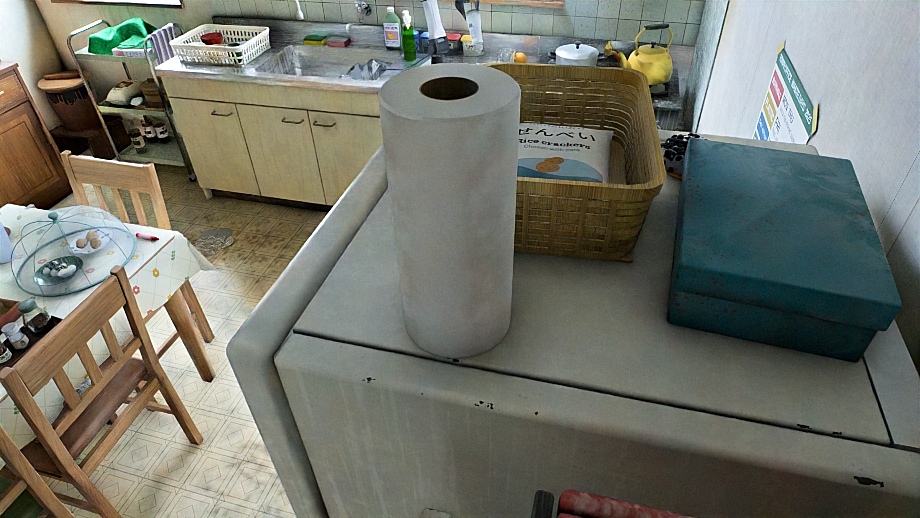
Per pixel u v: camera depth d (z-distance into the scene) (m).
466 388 0.478
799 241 0.501
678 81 2.512
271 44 3.031
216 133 2.973
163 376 1.830
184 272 1.928
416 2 2.813
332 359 0.506
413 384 0.483
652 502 0.488
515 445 0.488
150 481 1.945
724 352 0.501
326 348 0.516
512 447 0.491
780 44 1.231
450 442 0.512
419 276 0.453
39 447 1.566
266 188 3.122
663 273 0.585
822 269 0.471
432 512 0.467
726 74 1.792
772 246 0.496
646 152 0.630
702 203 0.550
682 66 2.663
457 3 2.236
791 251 0.490
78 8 3.357
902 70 0.683
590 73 0.762
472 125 0.364
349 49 2.959
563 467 0.490
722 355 0.499
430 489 0.576
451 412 0.482
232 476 1.956
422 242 0.428
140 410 1.763
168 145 3.622
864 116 0.771
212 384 2.269
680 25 2.563
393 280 0.586
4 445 1.247
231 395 2.225
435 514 0.466
